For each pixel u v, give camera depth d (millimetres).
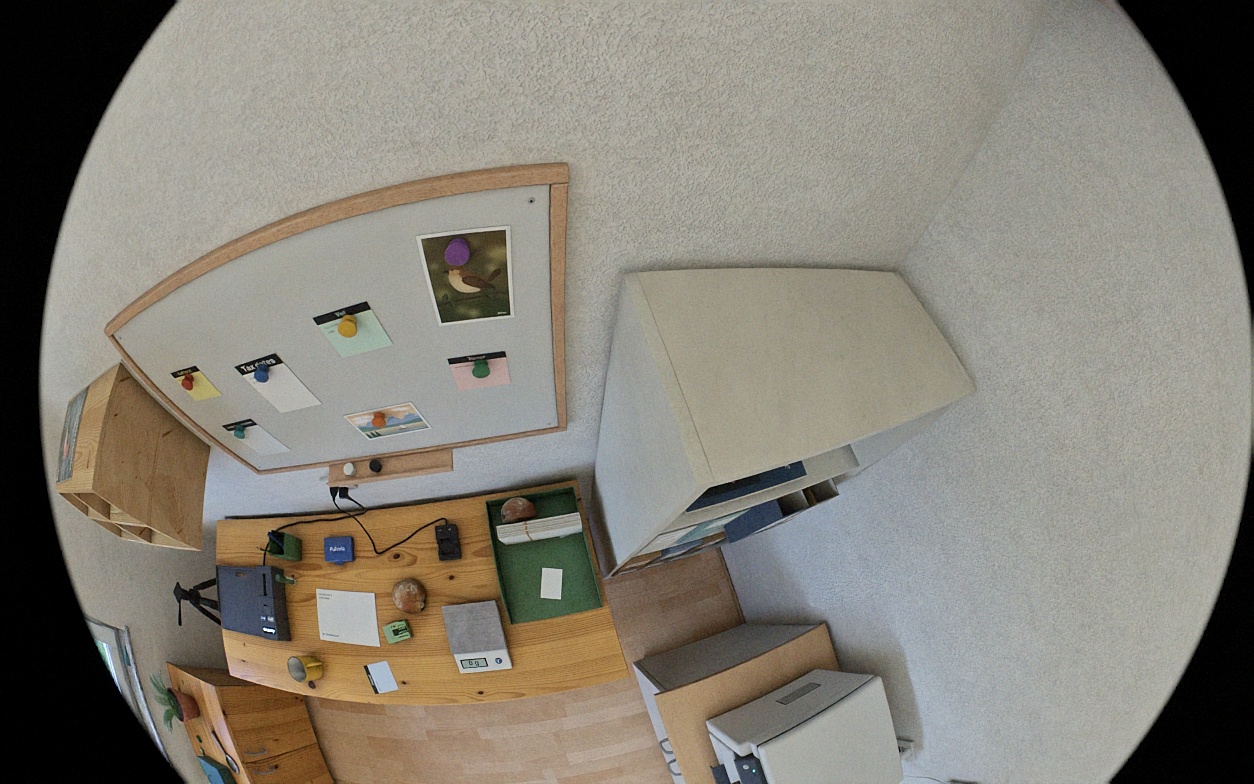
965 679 458
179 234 157
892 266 641
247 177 183
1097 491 266
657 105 305
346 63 161
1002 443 467
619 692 1325
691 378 400
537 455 930
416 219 318
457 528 950
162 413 282
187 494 325
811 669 875
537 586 913
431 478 881
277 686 490
